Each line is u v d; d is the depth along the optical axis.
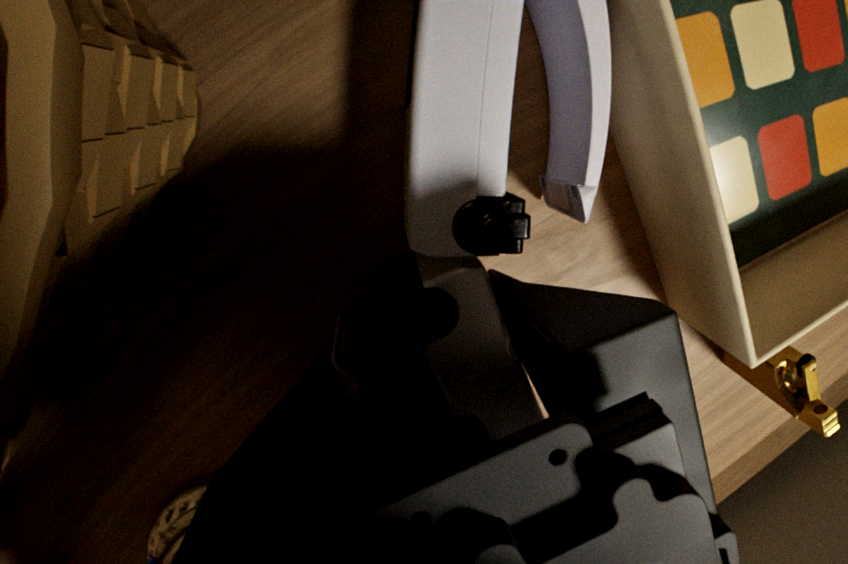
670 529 0.070
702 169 0.113
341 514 0.054
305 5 0.082
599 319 0.086
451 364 0.118
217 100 0.081
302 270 0.116
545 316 0.093
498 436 0.136
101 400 0.091
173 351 0.101
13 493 0.074
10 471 0.072
